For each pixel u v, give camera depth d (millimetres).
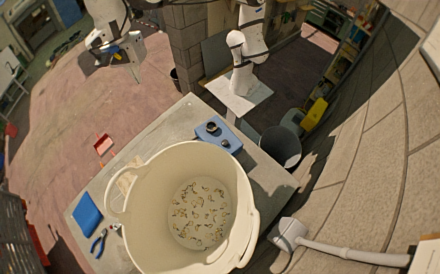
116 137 1694
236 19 1270
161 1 237
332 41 2875
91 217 530
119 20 260
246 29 597
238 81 913
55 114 1861
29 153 1529
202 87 1707
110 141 1666
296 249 307
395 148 199
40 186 1334
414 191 104
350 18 2173
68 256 1017
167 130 729
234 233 415
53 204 1267
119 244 504
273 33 1986
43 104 1985
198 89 1676
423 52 129
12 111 2000
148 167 341
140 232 337
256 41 635
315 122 1004
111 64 351
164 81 2057
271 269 314
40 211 1181
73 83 2156
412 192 107
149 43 2511
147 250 320
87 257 450
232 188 506
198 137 649
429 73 118
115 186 610
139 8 230
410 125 170
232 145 611
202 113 770
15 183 1250
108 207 221
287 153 1199
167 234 498
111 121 1787
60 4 2764
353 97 722
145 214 388
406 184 128
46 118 1832
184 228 541
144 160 666
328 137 768
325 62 2411
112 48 299
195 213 573
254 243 195
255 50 660
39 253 637
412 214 88
